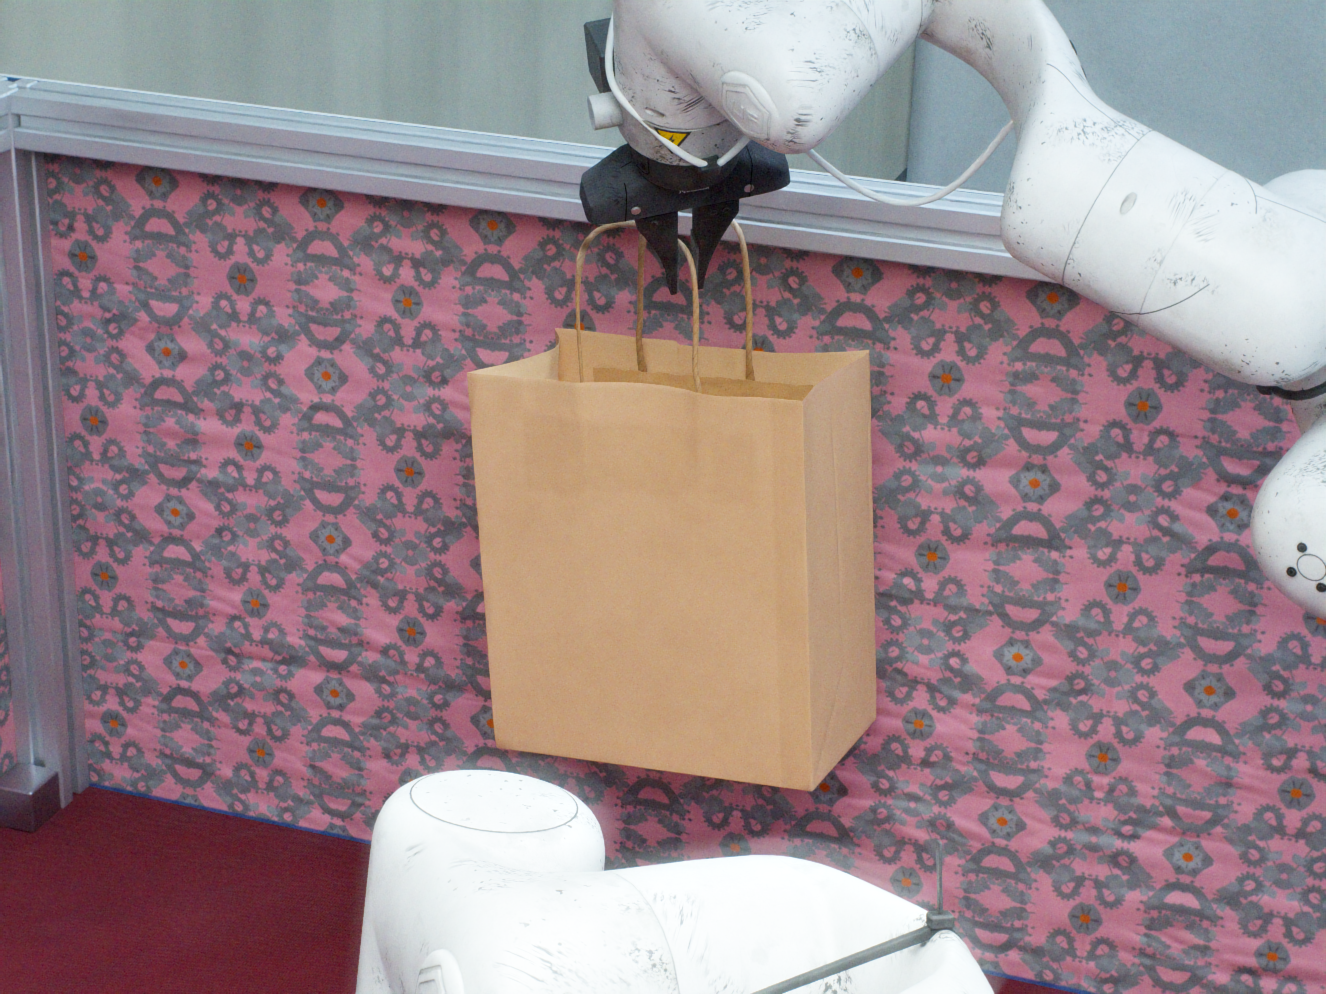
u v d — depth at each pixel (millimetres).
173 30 2187
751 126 1220
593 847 782
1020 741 1704
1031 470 1628
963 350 1612
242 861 1893
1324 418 1216
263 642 1882
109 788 1984
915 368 1628
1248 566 1604
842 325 1633
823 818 1779
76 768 1968
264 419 1807
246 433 1817
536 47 3001
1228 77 4715
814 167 4313
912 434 1646
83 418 1859
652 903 722
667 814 1821
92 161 1773
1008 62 1238
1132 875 1715
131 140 1718
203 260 1774
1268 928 1696
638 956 706
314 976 1756
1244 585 1610
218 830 1933
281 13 2372
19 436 1835
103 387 1843
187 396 1821
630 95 1300
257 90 2350
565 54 3096
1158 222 1144
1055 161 1160
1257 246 1133
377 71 2592
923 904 1778
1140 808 1694
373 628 1844
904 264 1603
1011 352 1602
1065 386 1599
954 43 1271
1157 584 1629
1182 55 4728
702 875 743
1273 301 1128
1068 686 1677
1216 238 1137
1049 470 1624
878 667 1719
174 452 1844
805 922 740
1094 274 1167
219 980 1748
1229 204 1143
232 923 1815
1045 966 1764
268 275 1761
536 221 1677
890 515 1673
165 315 1801
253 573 1861
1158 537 1617
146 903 1836
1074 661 1669
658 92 1283
